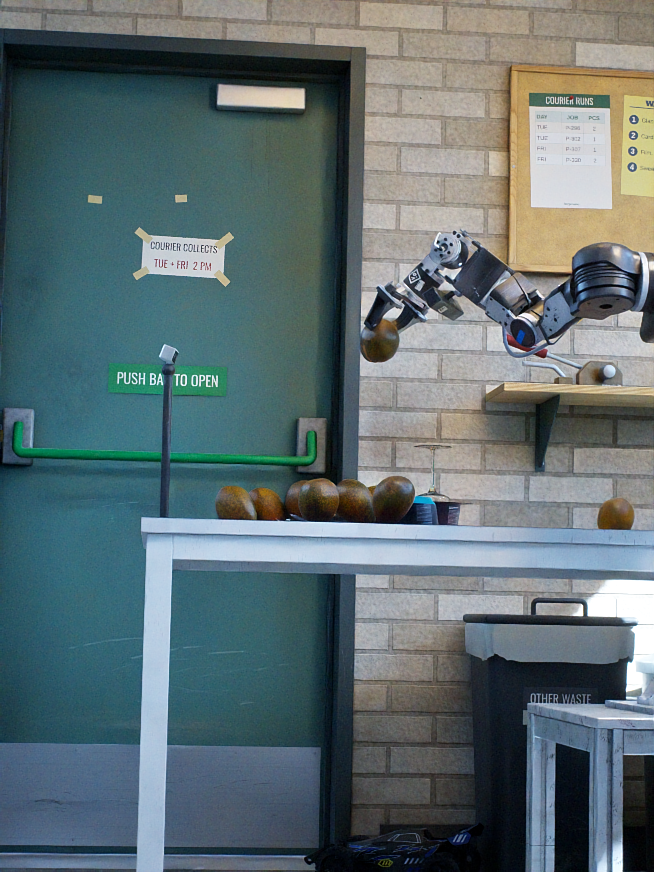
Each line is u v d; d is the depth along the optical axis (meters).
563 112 4.404
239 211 4.472
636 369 4.384
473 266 3.064
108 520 4.361
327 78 4.489
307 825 4.337
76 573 4.341
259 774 4.337
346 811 4.199
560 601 3.936
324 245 4.486
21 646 4.309
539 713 2.873
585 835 3.883
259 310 4.452
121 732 4.314
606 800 2.546
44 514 4.347
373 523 2.943
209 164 4.476
